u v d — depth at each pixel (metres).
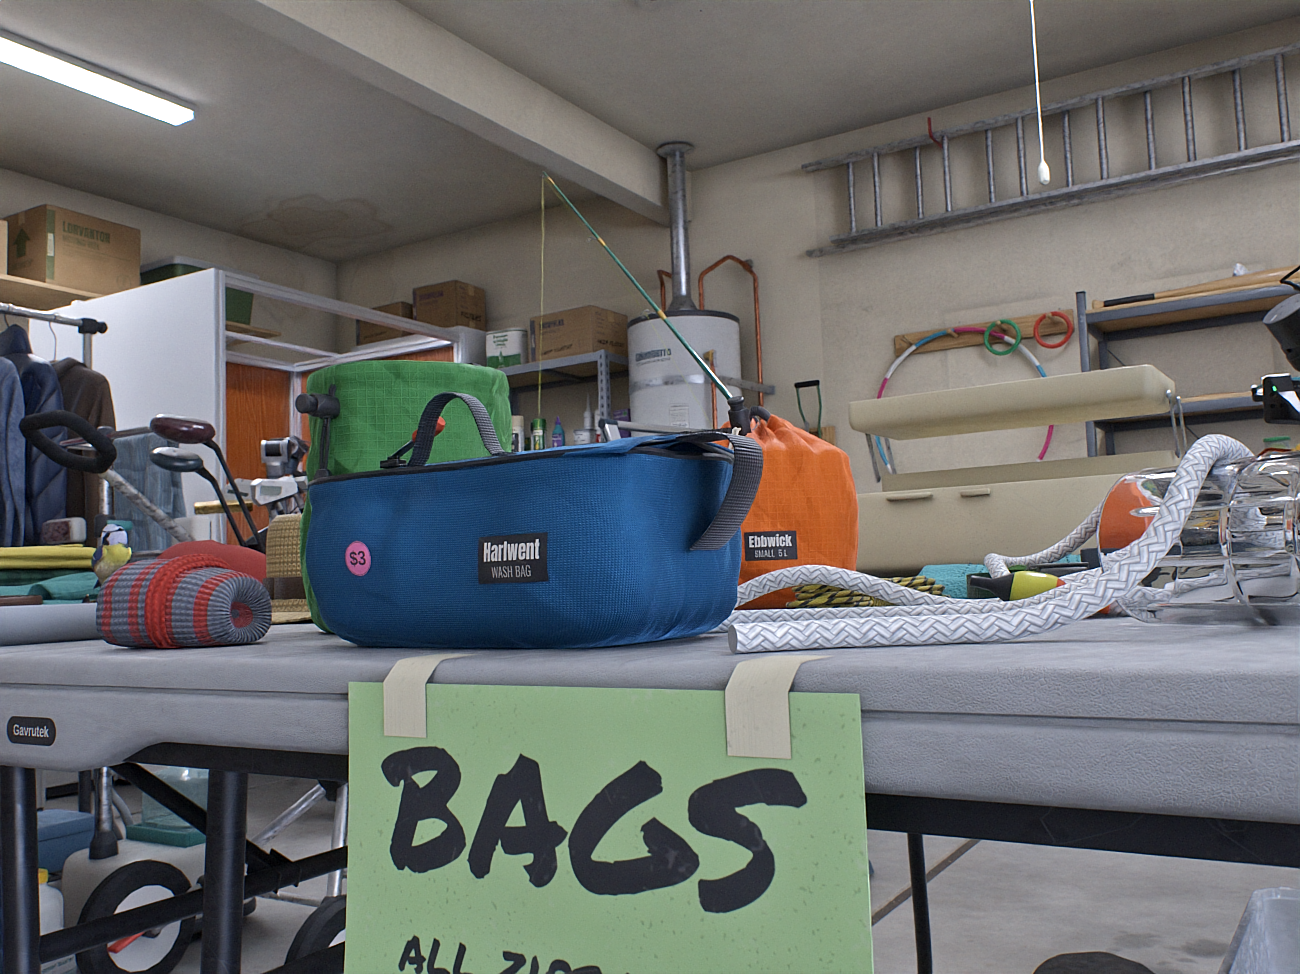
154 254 5.718
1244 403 3.742
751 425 0.905
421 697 0.462
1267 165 4.063
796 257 5.135
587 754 0.417
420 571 0.546
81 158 5.005
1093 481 1.080
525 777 0.431
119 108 4.509
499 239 6.090
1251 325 4.134
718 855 0.386
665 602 0.508
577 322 5.274
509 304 6.027
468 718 0.448
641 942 0.400
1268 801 0.301
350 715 0.483
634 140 5.032
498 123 4.192
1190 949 2.198
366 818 0.474
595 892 0.411
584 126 4.689
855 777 0.361
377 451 0.772
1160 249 4.314
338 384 0.780
